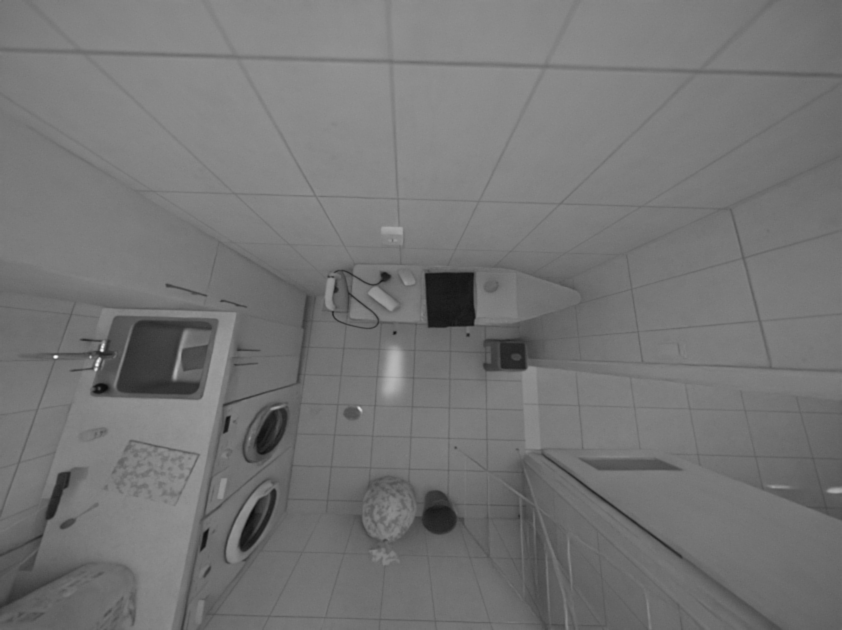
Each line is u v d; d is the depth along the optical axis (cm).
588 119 44.5
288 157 55.5
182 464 91.3
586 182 60.6
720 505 111.4
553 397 184.3
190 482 90.9
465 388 185.2
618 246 94.6
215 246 98.4
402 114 44.6
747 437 179.4
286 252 110.4
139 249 70.9
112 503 89.3
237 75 39.1
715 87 38.7
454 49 34.9
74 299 89.8
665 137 47.7
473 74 37.9
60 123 48.6
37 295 84.1
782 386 57.9
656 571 83.4
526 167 56.3
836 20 30.8
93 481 90.8
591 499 119.6
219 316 104.2
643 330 93.0
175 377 121.3
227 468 107.1
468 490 170.8
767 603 67.8
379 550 116.9
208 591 100.6
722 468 174.9
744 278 65.8
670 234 84.4
